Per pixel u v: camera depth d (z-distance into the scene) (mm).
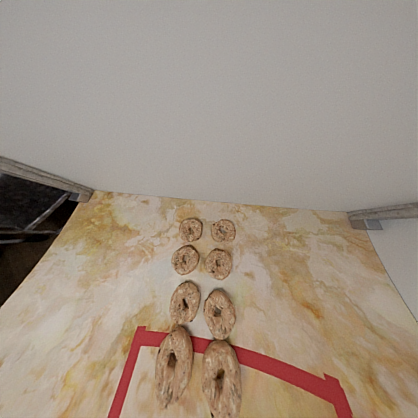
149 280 332
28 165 308
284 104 111
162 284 328
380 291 319
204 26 83
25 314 329
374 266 334
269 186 253
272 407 270
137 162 219
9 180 1105
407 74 103
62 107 147
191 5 79
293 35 84
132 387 282
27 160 285
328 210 375
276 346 289
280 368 281
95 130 166
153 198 411
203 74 98
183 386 257
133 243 365
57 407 286
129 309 316
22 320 326
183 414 271
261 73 95
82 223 390
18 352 311
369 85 105
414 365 290
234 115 120
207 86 103
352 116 122
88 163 252
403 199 278
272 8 78
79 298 330
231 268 312
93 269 348
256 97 107
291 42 86
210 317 284
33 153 253
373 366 287
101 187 389
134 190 378
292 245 349
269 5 77
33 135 203
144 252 355
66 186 362
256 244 352
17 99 154
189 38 86
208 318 283
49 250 369
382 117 126
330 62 93
